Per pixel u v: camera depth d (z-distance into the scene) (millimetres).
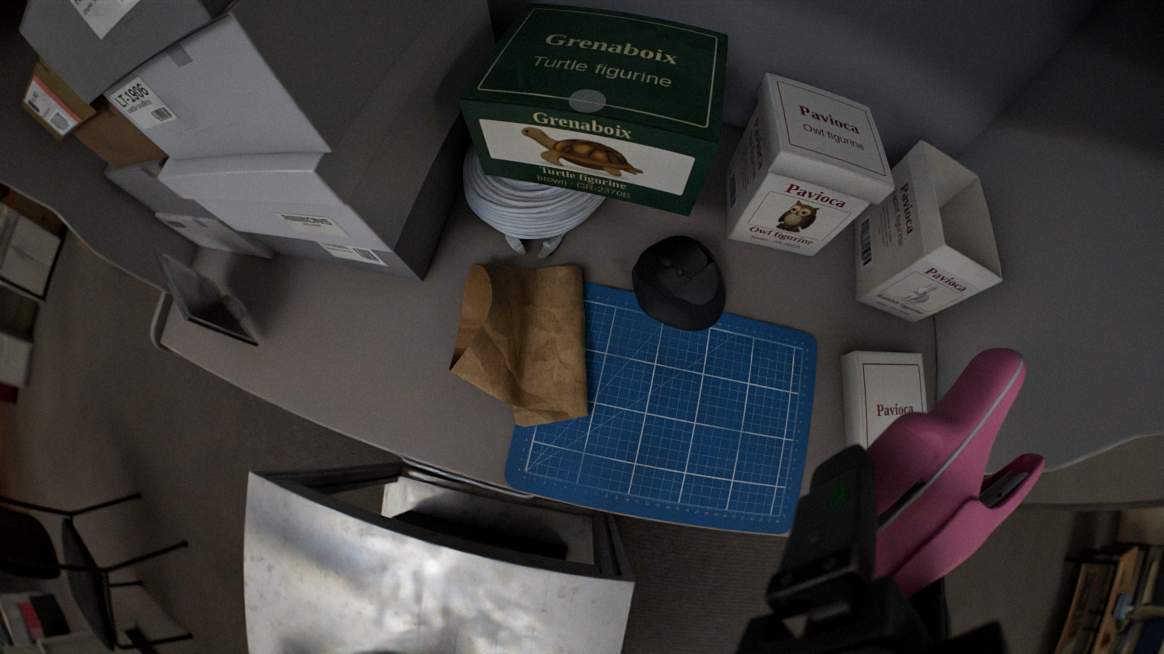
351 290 409
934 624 88
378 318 400
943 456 115
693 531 955
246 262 423
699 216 432
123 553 792
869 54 291
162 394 1026
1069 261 178
